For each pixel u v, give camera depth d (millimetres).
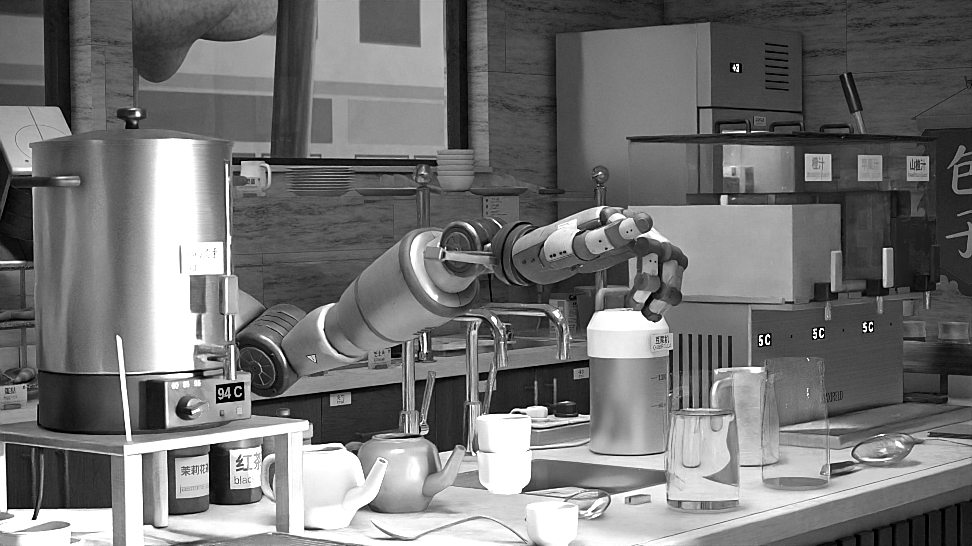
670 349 3475
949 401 4270
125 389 2391
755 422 3283
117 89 5420
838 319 3843
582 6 7127
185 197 2441
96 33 5357
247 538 2511
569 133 6927
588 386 6002
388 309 2810
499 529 2698
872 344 3957
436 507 2896
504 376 5675
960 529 3294
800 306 3546
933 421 3780
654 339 3435
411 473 2822
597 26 7203
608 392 3447
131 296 2417
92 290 2418
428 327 2829
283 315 3038
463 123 6746
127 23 5443
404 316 2803
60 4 5370
